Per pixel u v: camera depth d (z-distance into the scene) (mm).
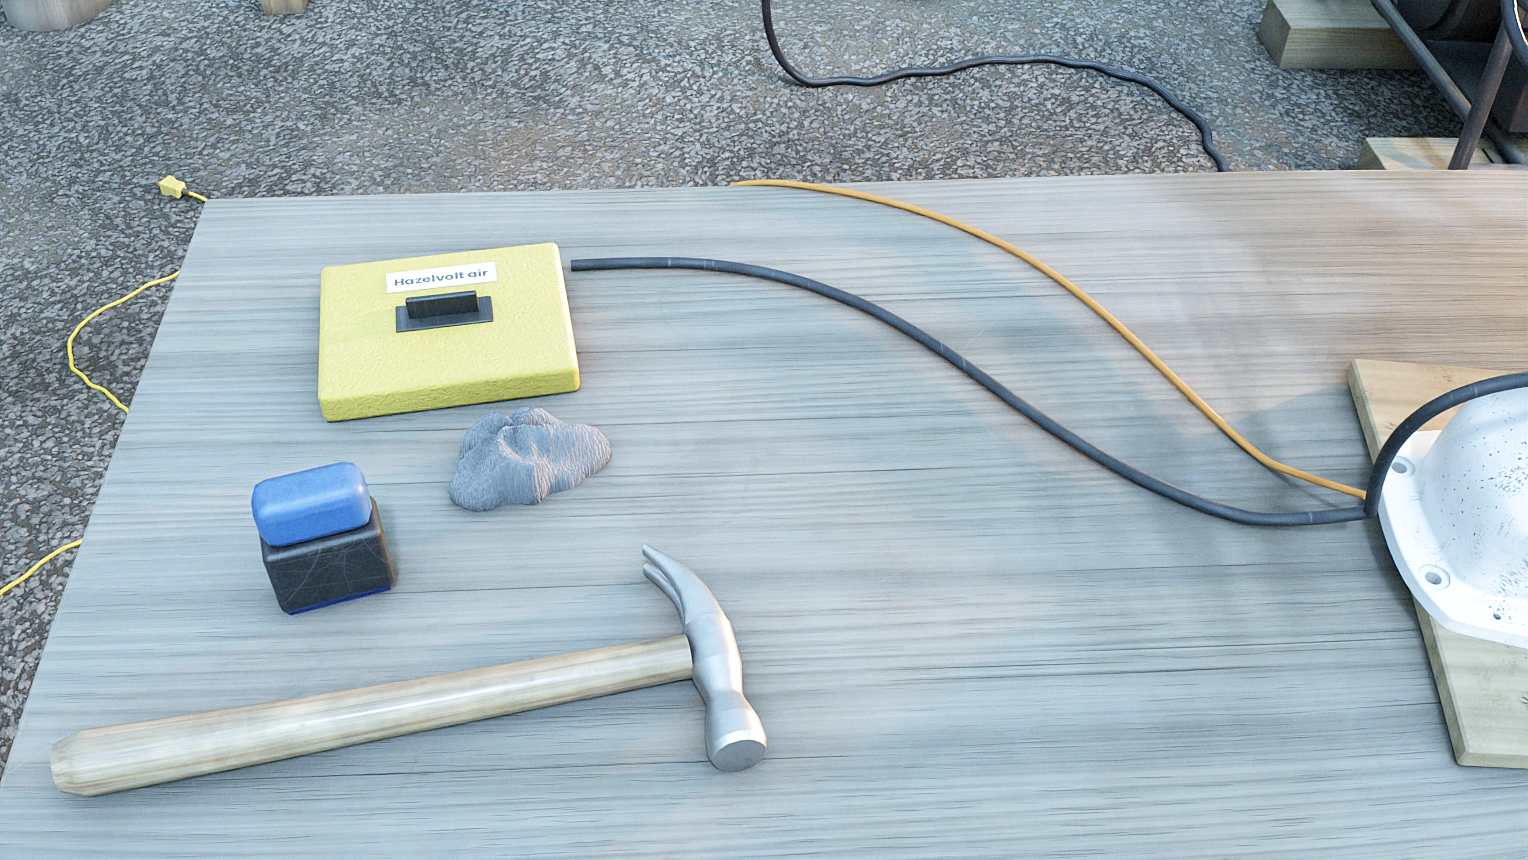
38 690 698
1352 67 2838
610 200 993
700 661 681
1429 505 738
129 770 640
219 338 888
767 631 722
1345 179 1008
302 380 860
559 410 840
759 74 2823
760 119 2706
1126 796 654
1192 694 694
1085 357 872
